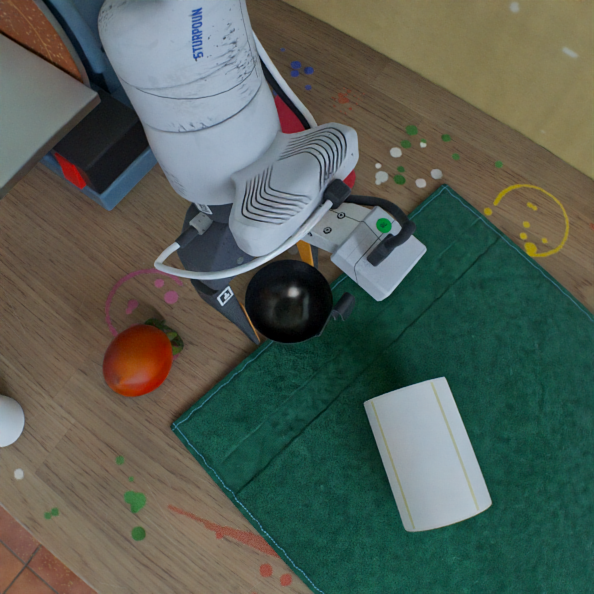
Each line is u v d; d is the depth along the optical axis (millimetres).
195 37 203
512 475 438
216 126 243
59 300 480
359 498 427
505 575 408
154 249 503
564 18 427
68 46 380
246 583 404
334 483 430
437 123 571
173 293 487
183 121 237
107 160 463
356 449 441
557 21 434
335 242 257
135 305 482
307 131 274
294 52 598
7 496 416
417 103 580
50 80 407
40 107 397
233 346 472
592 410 461
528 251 520
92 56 386
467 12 490
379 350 472
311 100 574
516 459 443
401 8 536
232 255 326
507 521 424
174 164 264
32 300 479
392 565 409
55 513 414
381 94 582
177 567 406
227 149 254
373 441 444
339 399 455
